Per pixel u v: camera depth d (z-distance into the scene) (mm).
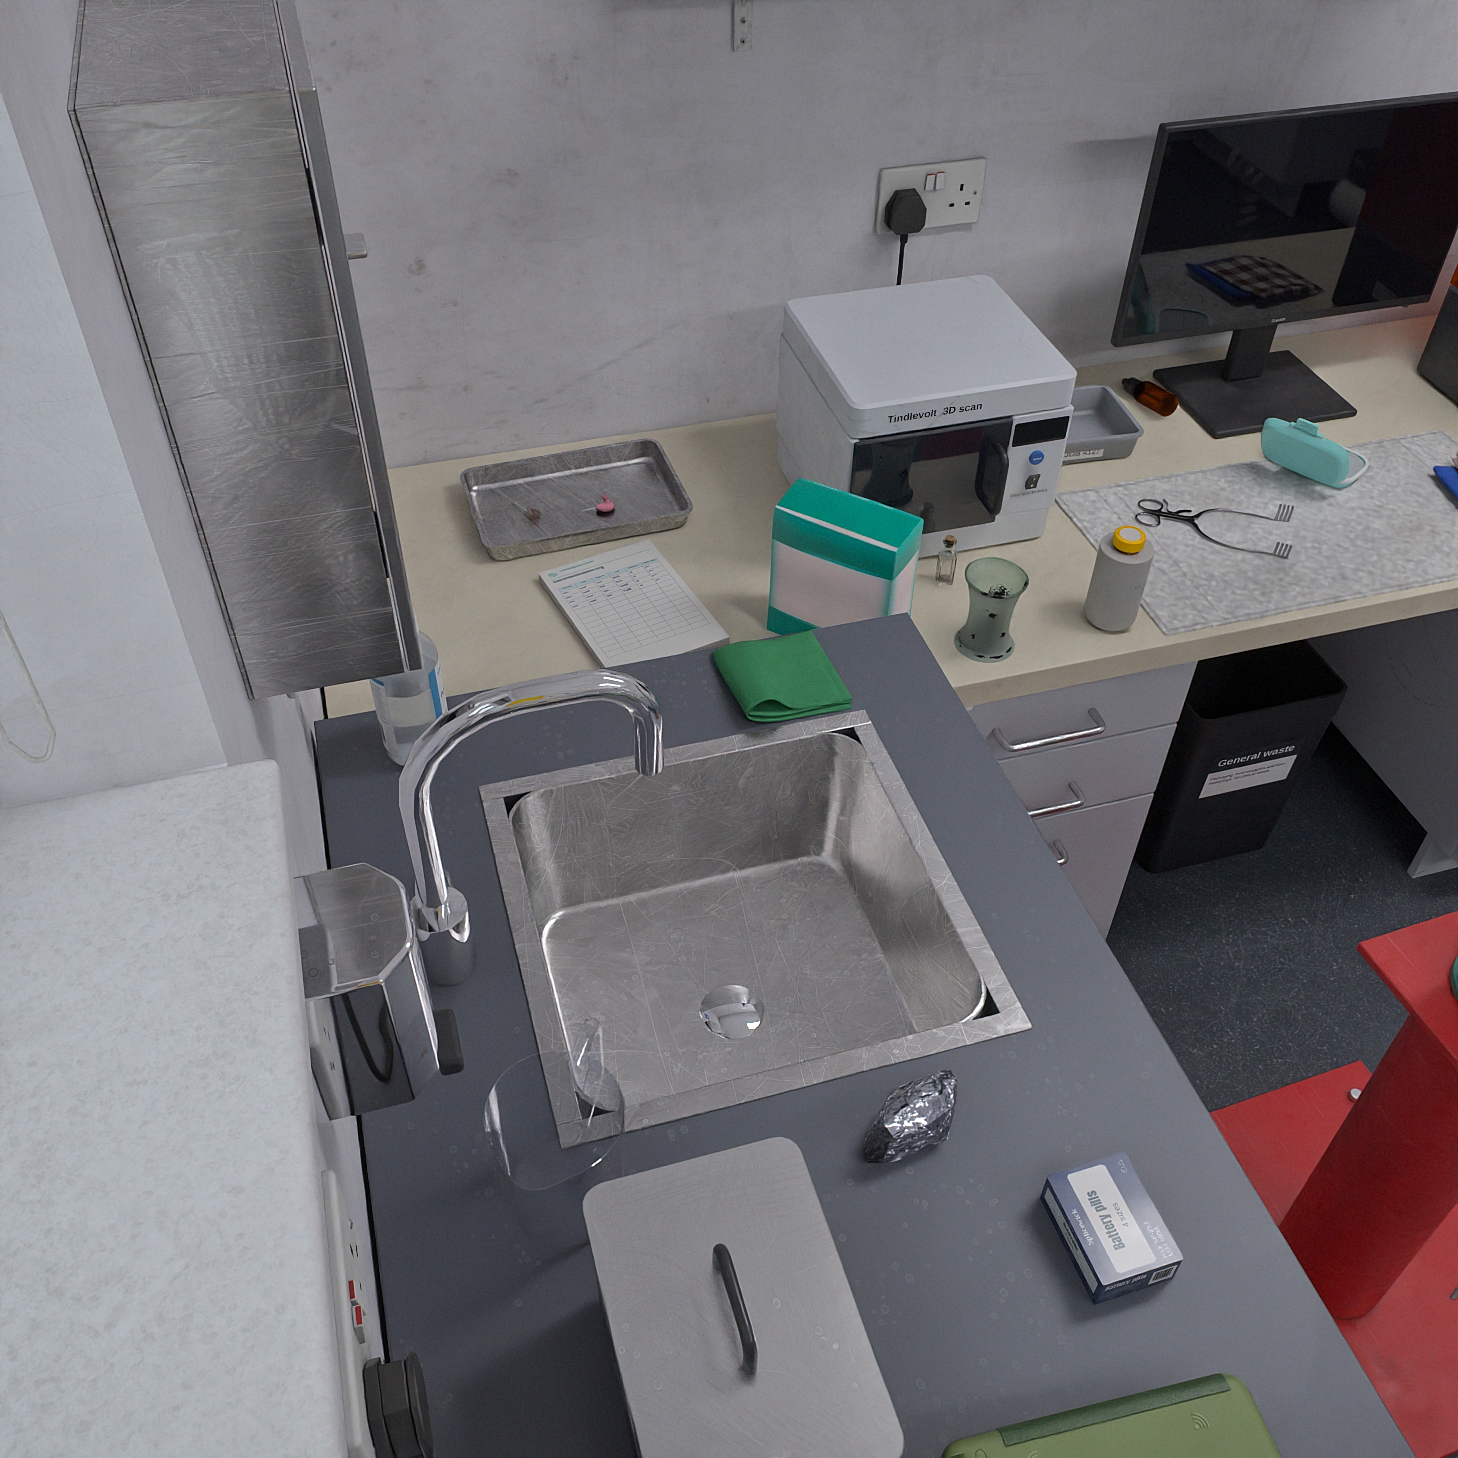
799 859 1412
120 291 671
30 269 529
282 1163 559
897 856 1250
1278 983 2207
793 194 1766
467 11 1514
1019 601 1679
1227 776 2204
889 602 1510
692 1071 1237
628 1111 1022
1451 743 2214
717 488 1839
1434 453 1919
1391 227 1885
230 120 641
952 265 1903
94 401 571
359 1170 976
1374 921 2299
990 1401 882
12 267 527
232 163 653
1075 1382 891
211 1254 532
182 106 631
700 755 1286
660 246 1762
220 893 657
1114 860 1950
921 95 1727
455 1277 934
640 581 1676
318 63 1506
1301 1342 912
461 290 1725
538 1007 1086
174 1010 610
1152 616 1657
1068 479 1867
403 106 1560
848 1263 945
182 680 677
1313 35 1826
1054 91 1774
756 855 1393
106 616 640
